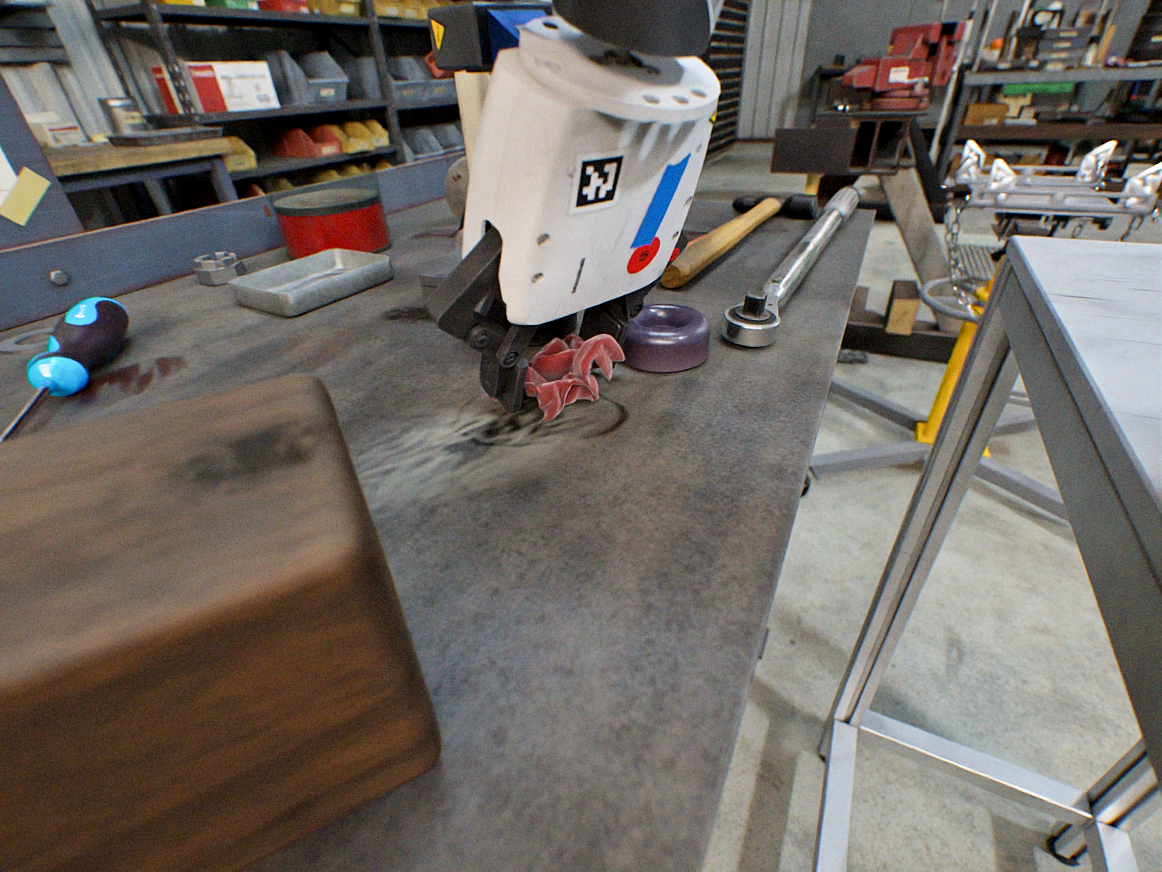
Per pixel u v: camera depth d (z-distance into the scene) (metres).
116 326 0.401
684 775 0.152
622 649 0.186
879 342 2.225
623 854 0.137
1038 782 0.791
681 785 0.150
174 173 1.583
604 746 0.160
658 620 0.195
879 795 0.909
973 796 0.902
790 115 8.178
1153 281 0.384
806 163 1.781
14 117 0.448
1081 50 3.798
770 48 7.870
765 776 0.940
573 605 0.202
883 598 0.716
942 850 0.843
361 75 2.480
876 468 1.633
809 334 0.394
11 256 0.460
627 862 0.136
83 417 0.336
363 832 0.144
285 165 2.088
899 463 1.648
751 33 7.875
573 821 0.144
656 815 0.144
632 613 0.198
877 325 2.200
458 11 0.227
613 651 0.186
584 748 0.159
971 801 0.896
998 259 1.395
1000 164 1.105
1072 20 6.413
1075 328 0.325
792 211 0.675
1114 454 0.236
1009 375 0.519
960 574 1.288
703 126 0.219
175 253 0.569
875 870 0.825
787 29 7.672
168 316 0.481
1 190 0.450
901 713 1.021
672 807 0.146
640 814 0.145
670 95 0.187
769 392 0.327
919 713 1.020
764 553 0.220
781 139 1.778
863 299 2.607
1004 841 0.849
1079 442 0.275
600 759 0.157
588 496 0.254
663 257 0.273
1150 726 0.179
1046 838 0.850
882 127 1.908
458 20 0.230
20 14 1.626
